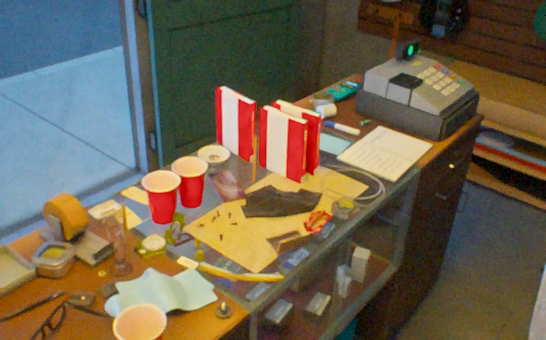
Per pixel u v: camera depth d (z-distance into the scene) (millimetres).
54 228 1333
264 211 1534
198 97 3258
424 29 3741
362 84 2352
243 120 1698
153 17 2808
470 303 2605
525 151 3350
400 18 3798
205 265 1327
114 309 1154
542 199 3224
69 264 1292
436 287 2685
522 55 3403
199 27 3049
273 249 1397
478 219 3184
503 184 3354
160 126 3135
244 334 1251
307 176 1705
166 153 3250
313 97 2109
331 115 2047
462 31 3581
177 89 3125
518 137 3450
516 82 3386
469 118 2125
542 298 1552
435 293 2649
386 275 1955
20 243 1369
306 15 4066
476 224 3142
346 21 4149
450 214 2340
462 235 3048
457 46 3642
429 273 2436
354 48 4197
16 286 1232
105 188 3238
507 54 3458
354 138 1935
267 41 3455
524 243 3018
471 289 2687
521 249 2972
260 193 1609
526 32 3336
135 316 1063
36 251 1280
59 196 1327
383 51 4049
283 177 1692
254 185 1646
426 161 1826
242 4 3174
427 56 3845
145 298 1213
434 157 1855
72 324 1162
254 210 1536
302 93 4420
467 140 2119
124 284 1243
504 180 3369
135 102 3155
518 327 2494
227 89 1742
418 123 1955
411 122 1971
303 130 1569
